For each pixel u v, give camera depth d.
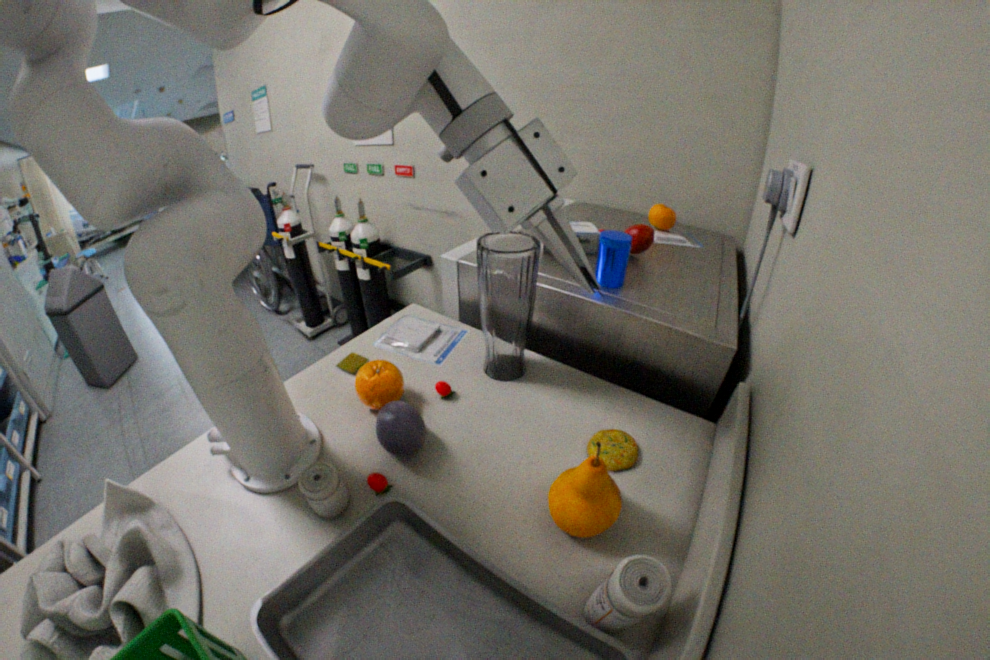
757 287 0.514
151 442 1.318
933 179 0.083
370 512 0.295
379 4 0.180
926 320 0.084
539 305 0.574
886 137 0.128
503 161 0.317
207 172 0.287
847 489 0.109
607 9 0.732
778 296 0.367
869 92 0.146
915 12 0.073
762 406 0.305
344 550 0.273
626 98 0.833
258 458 0.329
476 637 0.227
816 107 0.283
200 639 0.140
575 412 0.455
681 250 0.694
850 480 0.110
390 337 0.591
